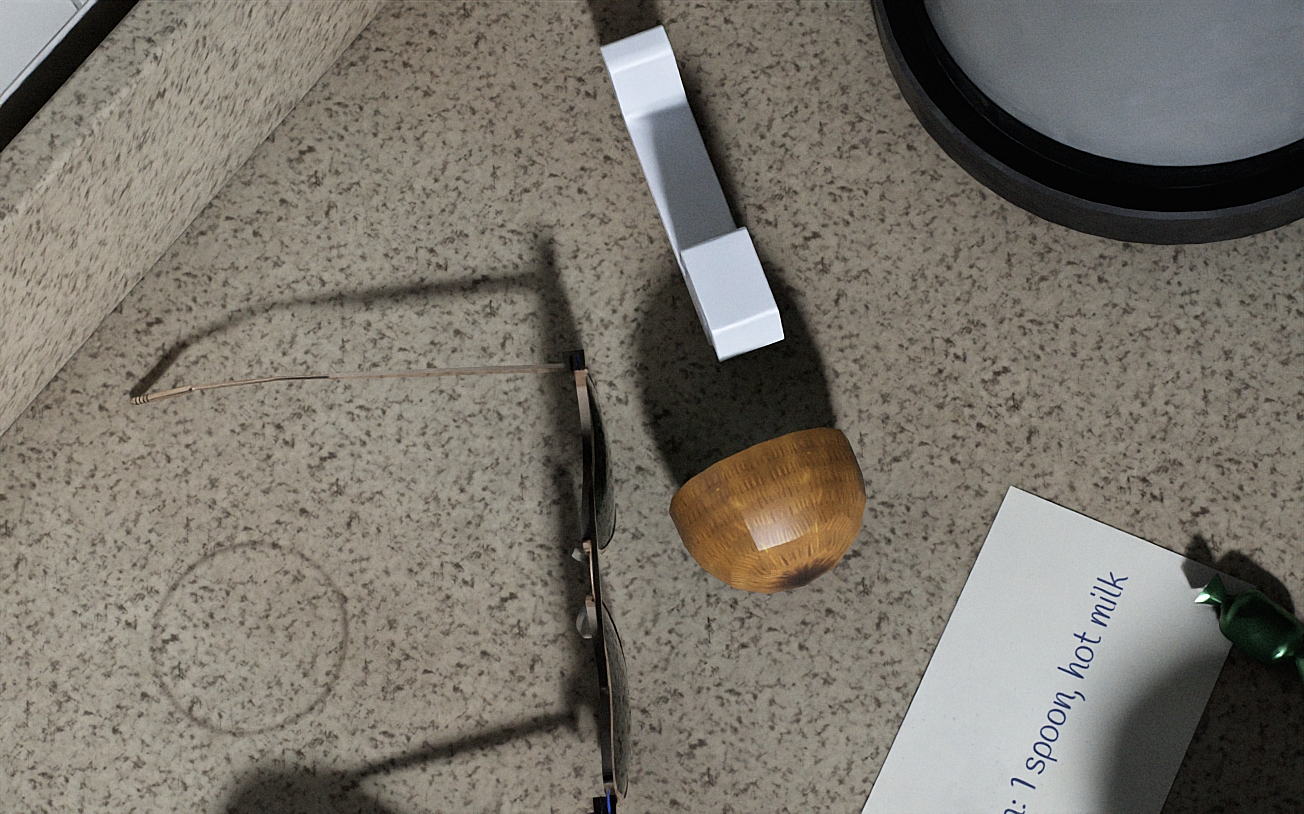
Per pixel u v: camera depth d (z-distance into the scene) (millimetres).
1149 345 909
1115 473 897
